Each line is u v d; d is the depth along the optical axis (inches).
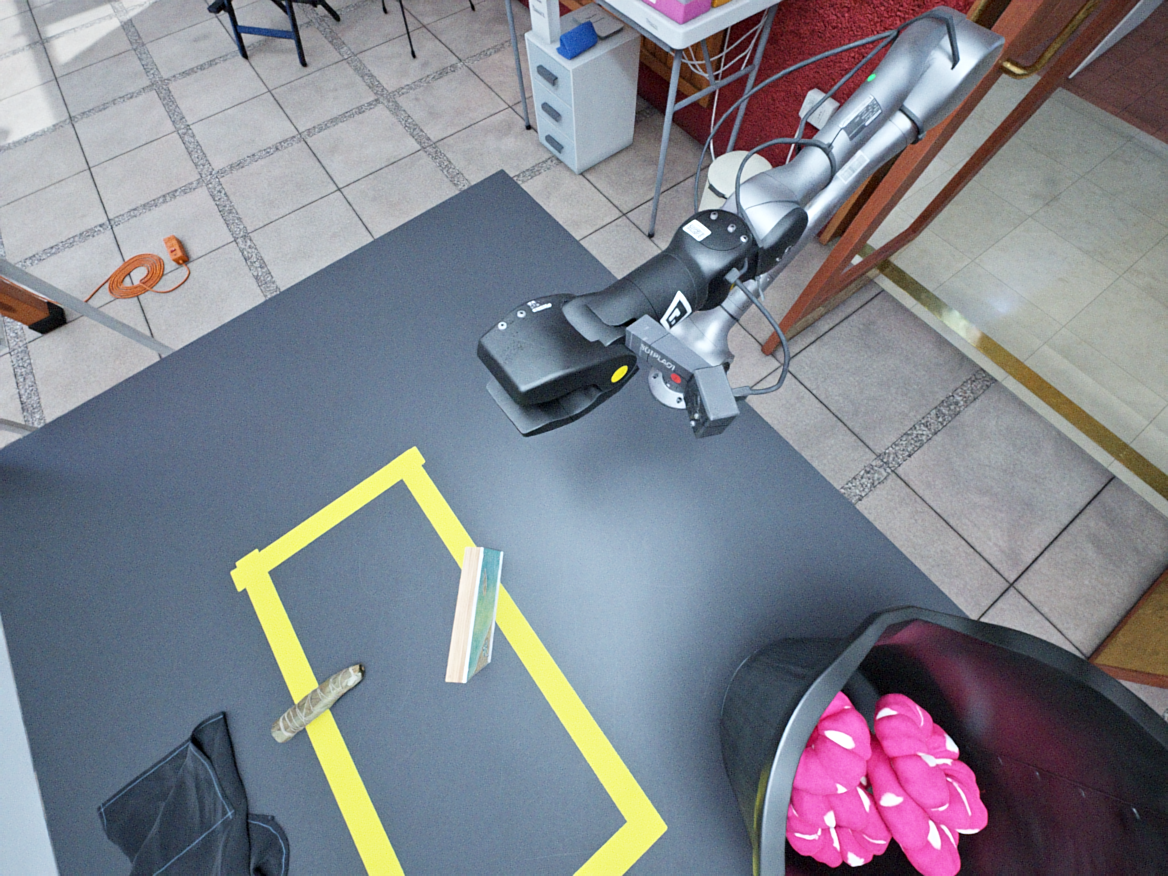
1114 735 10.73
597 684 19.75
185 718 19.68
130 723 19.66
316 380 26.20
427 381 25.95
